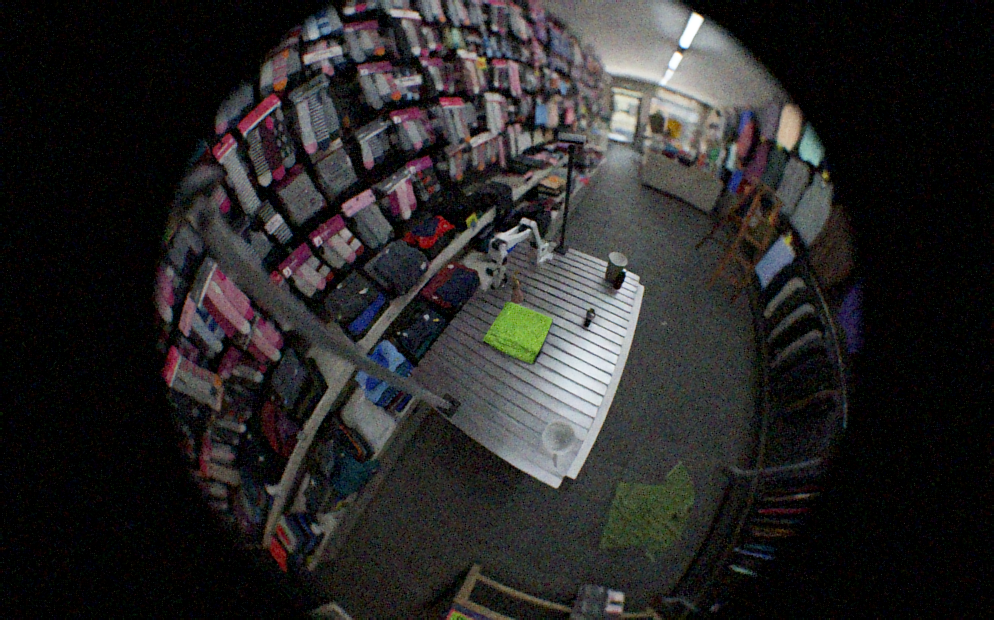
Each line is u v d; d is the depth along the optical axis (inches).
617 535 28.22
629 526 28.99
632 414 45.89
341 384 31.66
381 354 34.15
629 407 47.05
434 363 26.30
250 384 18.22
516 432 21.00
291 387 23.09
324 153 19.66
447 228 45.94
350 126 19.07
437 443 46.60
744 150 38.81
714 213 104.24
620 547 25.94
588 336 26.52
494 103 41.17
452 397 23.26
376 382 31.24
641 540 25.36
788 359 20.45
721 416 38.51
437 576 23.96
